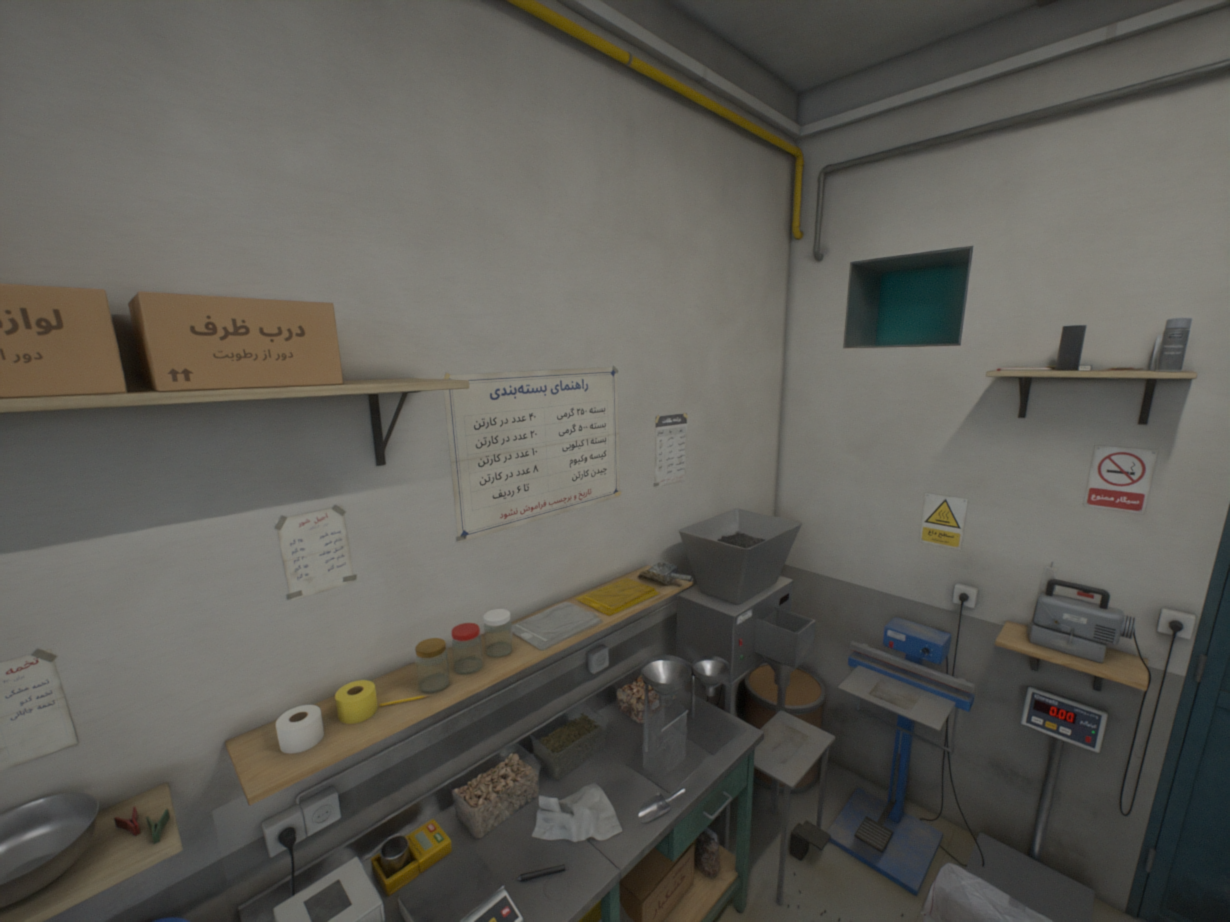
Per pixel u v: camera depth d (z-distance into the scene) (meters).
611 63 1.742
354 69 1.227
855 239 2.488
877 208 2.402
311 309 1.026
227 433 1.160
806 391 2.779
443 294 1.457
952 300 2.592
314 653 1.358
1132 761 2.089
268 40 1.109
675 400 2.239
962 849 2.479
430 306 1.436
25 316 0.768
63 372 0.804
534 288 1.662
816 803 2.744
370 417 1.369
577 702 2.076
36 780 1.028
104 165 0.970
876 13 1.960
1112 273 1.903
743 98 2.195
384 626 1.480
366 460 1.378
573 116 1.669
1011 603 2.289
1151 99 1.770
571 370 1.815
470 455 1.589
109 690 1.085
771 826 2.613
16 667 0.985
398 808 1.597
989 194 2.111
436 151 1.386
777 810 2.697
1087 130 1.888
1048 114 1.916
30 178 0.910
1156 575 1.952
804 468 2.858
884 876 2.355
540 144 1.600
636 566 2.221
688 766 1.855
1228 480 1.789
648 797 1.734
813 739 2.333
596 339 1.876
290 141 1.162
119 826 1.058
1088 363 1.988
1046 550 2.172
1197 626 1.899
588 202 1.760
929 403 2.384
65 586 1.016
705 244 2.225
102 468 1.028
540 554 1.841
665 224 2.036
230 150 1.092
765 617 2.275
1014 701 2.342
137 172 1.001
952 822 2.617
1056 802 2.293
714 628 2.165
